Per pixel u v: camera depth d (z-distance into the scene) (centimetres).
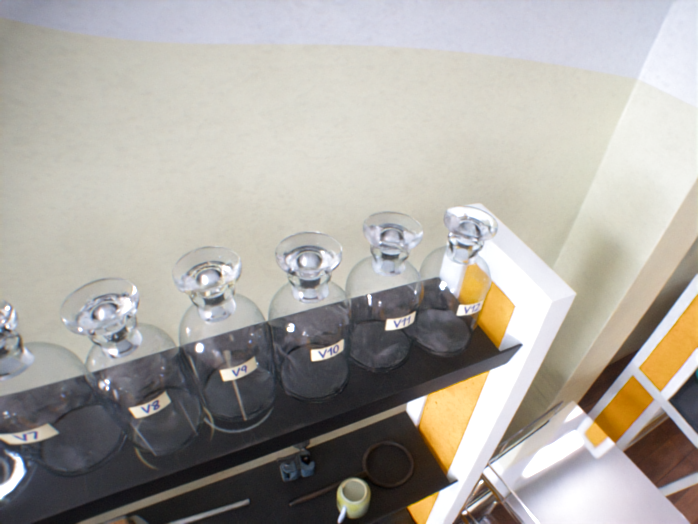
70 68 38.4
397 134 66.2
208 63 44.1
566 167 94.1
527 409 158.9
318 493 64.6
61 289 53.5
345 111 58.5
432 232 88.4
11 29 35.4
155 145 47.6
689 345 130.1
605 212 103.5
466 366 40.6
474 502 126.9
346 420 37.2
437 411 69.3
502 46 62.1
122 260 56.0
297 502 63.0
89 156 44.3
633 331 227.7
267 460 122.5
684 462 221.4
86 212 48.4
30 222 45.8
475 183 83.9
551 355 138.8
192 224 58.7
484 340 48.5
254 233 66.2
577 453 107.4
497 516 124.9
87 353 63.3
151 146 47.4
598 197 103.9
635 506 99.1
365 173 69.0
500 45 61.8
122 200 50.0
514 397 51.0
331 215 72.0
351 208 73.1
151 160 48.6
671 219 88.0
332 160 63.9
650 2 68.8
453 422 65.4
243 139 53.6
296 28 46.2
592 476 103.3
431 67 59.5
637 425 158.5
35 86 38.2
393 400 38.6
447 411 66.1
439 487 70.1
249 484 64.0
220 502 61.0
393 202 77.0
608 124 89.5
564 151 89.5
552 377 141.4
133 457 31.7
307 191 65.8
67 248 50.2
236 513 60.4
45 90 38.6
